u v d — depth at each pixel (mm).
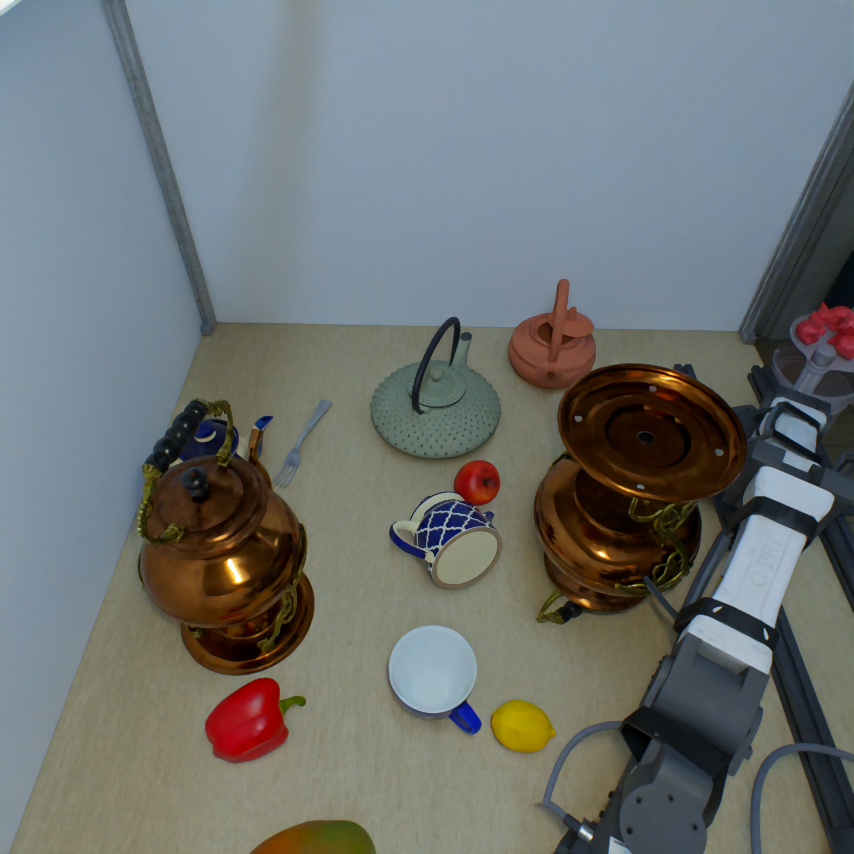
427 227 1091
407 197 1051
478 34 877
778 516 578
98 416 841
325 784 719
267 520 718
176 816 697
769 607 544
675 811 453
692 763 478
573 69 908
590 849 542
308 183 1035
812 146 984
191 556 632
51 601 742
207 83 926
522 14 859
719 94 930
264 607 700
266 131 975
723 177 1021
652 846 455
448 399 996
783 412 819
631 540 647
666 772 459
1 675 656
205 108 951
